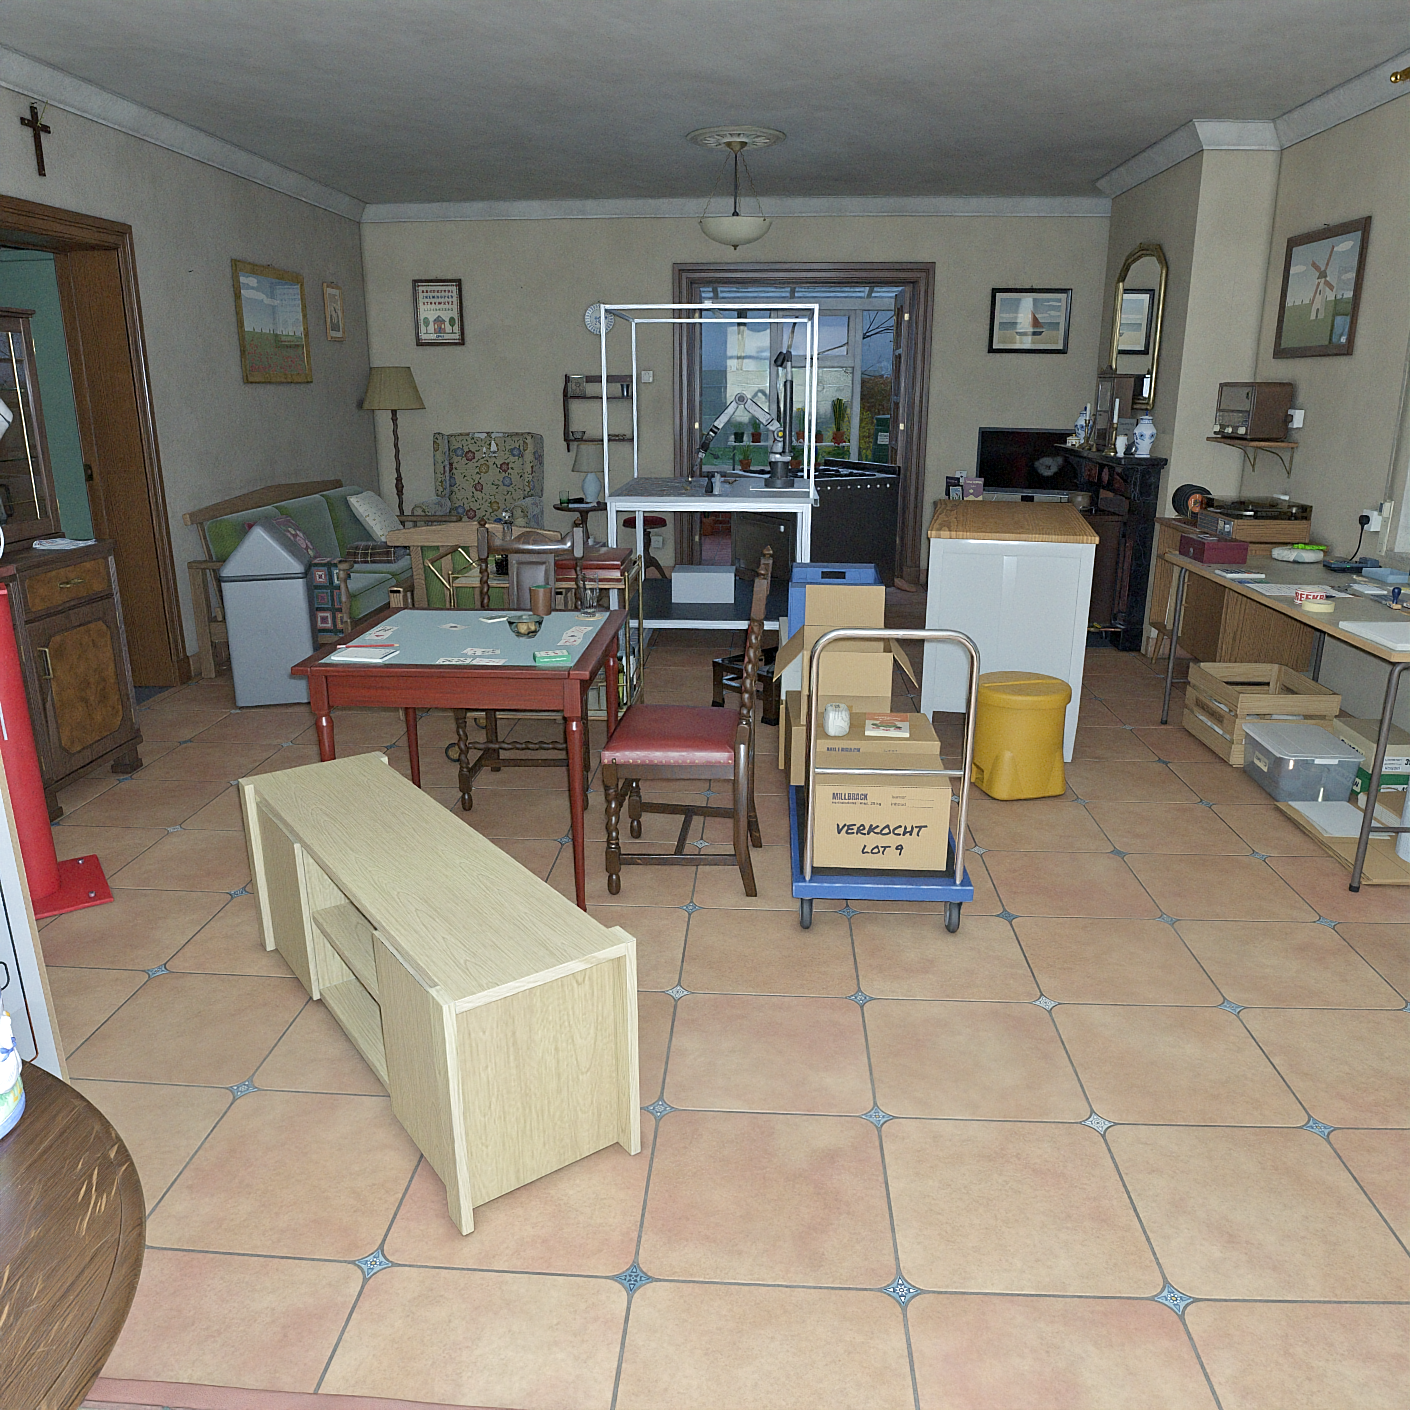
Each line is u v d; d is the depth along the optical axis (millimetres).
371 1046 2356
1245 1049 2396
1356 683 4444
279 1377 1589
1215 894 3138
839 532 7095
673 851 3444
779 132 5389
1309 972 2711
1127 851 3434
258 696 4952
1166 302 5661
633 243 7514
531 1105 1957
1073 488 7387
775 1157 2070
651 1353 1640
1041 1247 1843
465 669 2782
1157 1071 2323
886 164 6202
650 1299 1741
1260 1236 1857
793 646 3779
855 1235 1875
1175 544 5620
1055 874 3275
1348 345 4484
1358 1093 2236
